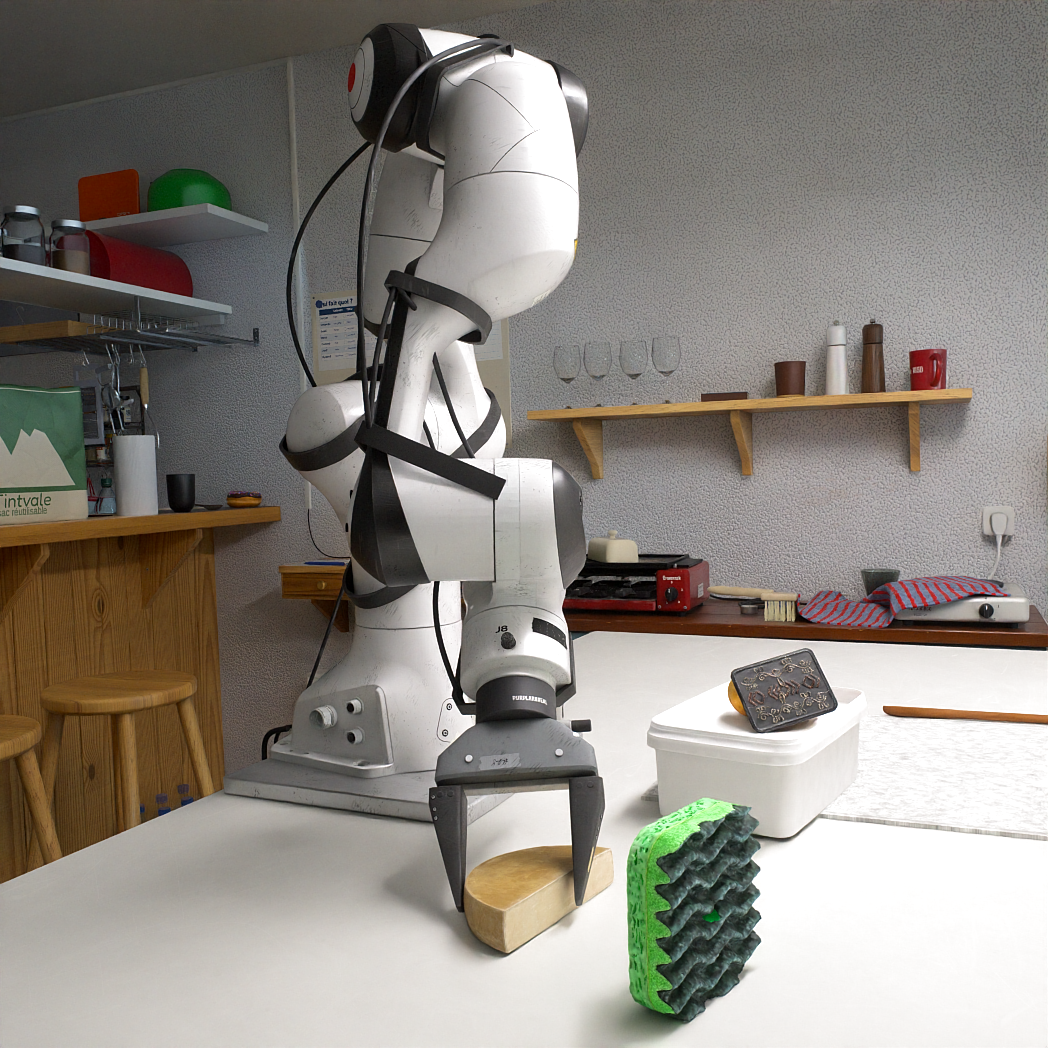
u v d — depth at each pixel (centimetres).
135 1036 57.7
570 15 271.8
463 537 75.5
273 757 107.1
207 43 293.6
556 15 273.3
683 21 260.8
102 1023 59.2
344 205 301.3
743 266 259.2
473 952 66.5
